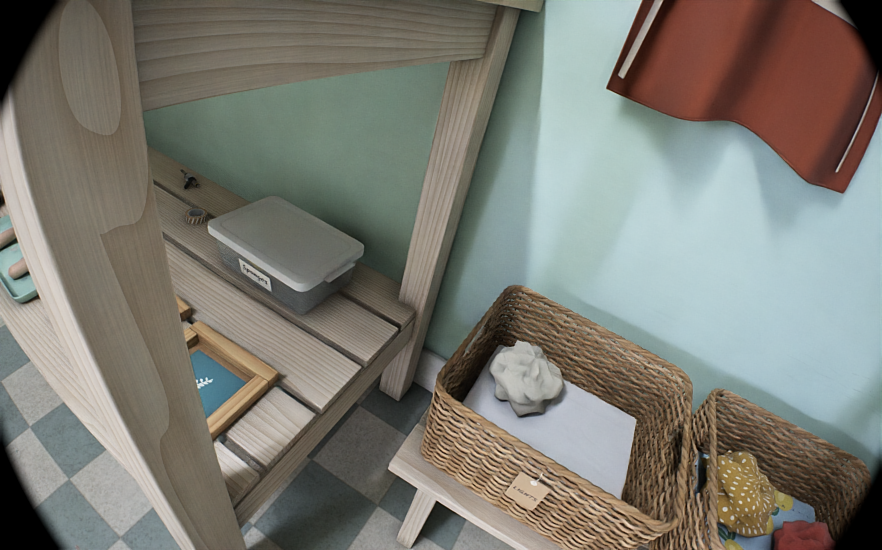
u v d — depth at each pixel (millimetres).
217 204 934
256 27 225
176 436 304
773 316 591
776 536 503
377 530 749
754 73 443
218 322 675
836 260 514
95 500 644
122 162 181
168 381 273
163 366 263
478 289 829
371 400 971
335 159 843
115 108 166
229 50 217
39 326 569
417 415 969
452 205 665
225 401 568
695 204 577
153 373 257
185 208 894
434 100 687
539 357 631
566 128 612
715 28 409
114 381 229
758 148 506
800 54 410
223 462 503
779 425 587
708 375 685
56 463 665
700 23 432
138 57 175
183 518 359
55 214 161
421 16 366
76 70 143
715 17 409
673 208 594
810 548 453
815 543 456
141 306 227
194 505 368
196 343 629
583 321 670
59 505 609
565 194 660
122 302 214
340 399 645
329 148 837
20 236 183
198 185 970
